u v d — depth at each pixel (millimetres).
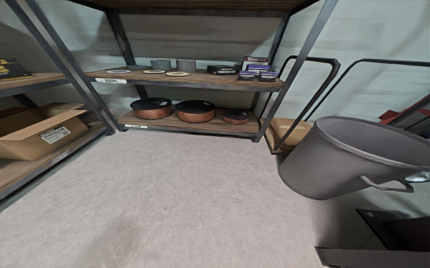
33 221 462
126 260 386
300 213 515
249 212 512
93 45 898
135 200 537
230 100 1121
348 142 553
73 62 597
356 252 314
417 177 616
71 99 1026
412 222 414
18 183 502
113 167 679
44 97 867
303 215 509
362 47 761
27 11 746
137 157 746
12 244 407
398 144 433
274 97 1059
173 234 443
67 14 782
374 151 491
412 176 614
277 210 522
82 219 472
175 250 408
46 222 461
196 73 758
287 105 1103
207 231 454
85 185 587
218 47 833
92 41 880
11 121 610
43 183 588
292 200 559
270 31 748
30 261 377
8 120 600
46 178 611
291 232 460
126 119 919
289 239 442
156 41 842
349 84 925
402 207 549
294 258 402
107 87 1145
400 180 355
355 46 761
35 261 377
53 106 714
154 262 384
